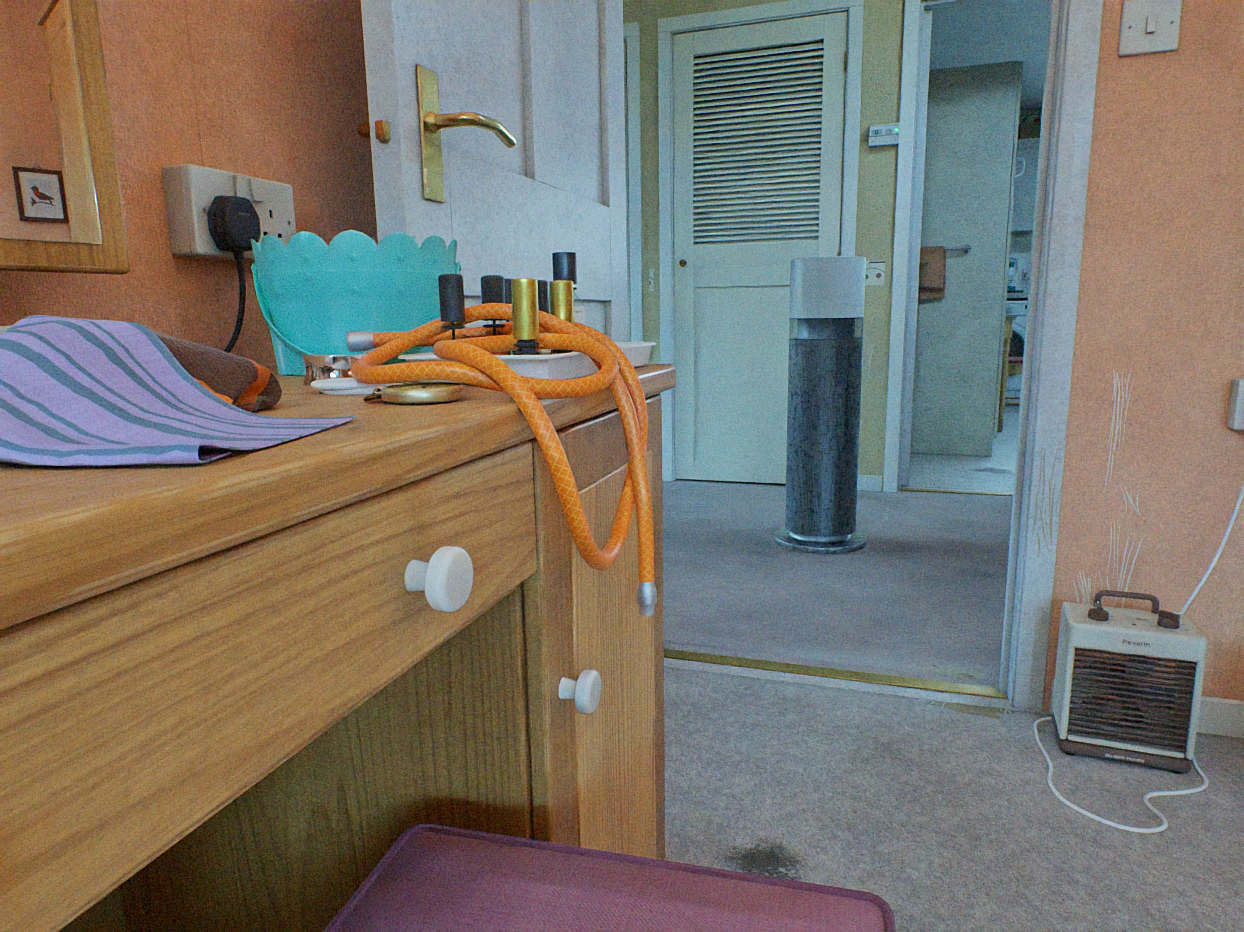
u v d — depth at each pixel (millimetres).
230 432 345
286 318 724
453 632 434
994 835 1216
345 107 1044
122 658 242
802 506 2686
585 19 1451
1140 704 1469
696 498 3478
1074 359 1463
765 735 1516
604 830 687
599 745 665
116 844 243
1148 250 1397
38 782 219
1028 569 1542
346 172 1051
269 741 303
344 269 699
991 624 2029
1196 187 1359
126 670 244
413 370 495
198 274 833
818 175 3420
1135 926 1033
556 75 1338
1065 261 1428
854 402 2616
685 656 1861
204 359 413
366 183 1092
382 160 911
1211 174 1349
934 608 2145
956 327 4268
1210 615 1467
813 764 1416
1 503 227
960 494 3460
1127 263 1410
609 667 682
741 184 3514
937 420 4382
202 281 838
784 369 3603
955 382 4318
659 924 433
